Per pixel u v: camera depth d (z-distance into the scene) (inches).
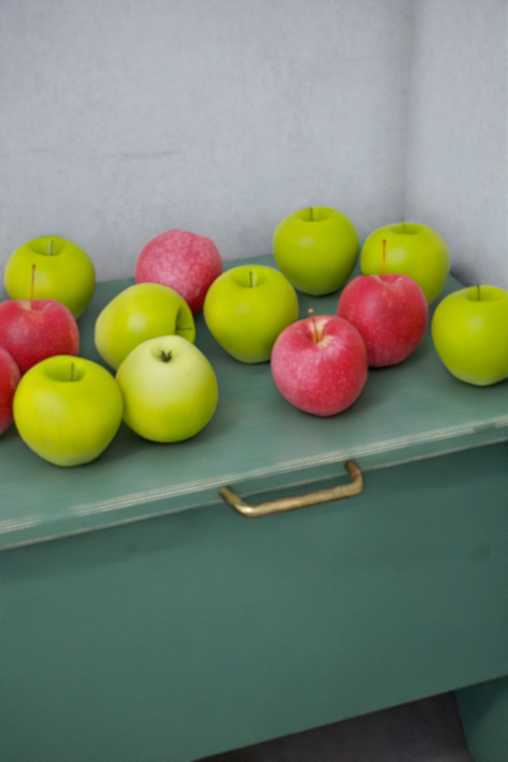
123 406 42.56
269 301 46.07
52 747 45.68
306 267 50.64
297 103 54.54
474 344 44.77
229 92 53.35
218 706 47.40
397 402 45.50
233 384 46.58
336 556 46.25
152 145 53.23
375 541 46.54
